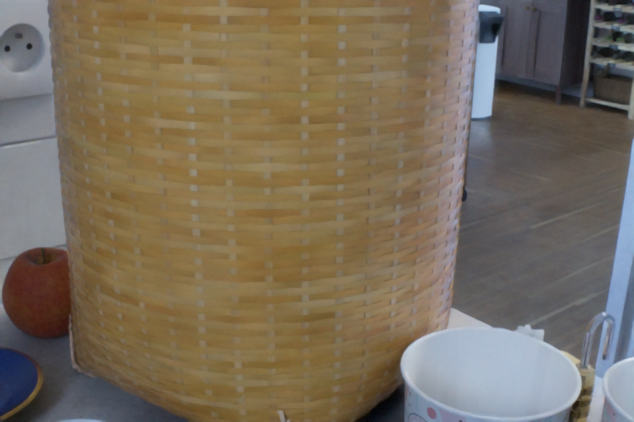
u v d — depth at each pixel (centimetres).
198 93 37.5
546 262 302.7
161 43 37.1
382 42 38.0
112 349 45.2
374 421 48.3
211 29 36.3
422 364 45.9
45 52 65.2
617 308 161.6
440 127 42.6
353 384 43.8
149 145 39.1
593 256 309.2
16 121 66.3
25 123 66.8
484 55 502.2
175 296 41.2
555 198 374.0
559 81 560.8
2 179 66.8
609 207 364.2
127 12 37.3
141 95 38.3
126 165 40.1
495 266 298.1
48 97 67.5
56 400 49.2
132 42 37.7
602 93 556.5
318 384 42.9
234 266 40.1
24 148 67.4
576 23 555.7
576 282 286.2
